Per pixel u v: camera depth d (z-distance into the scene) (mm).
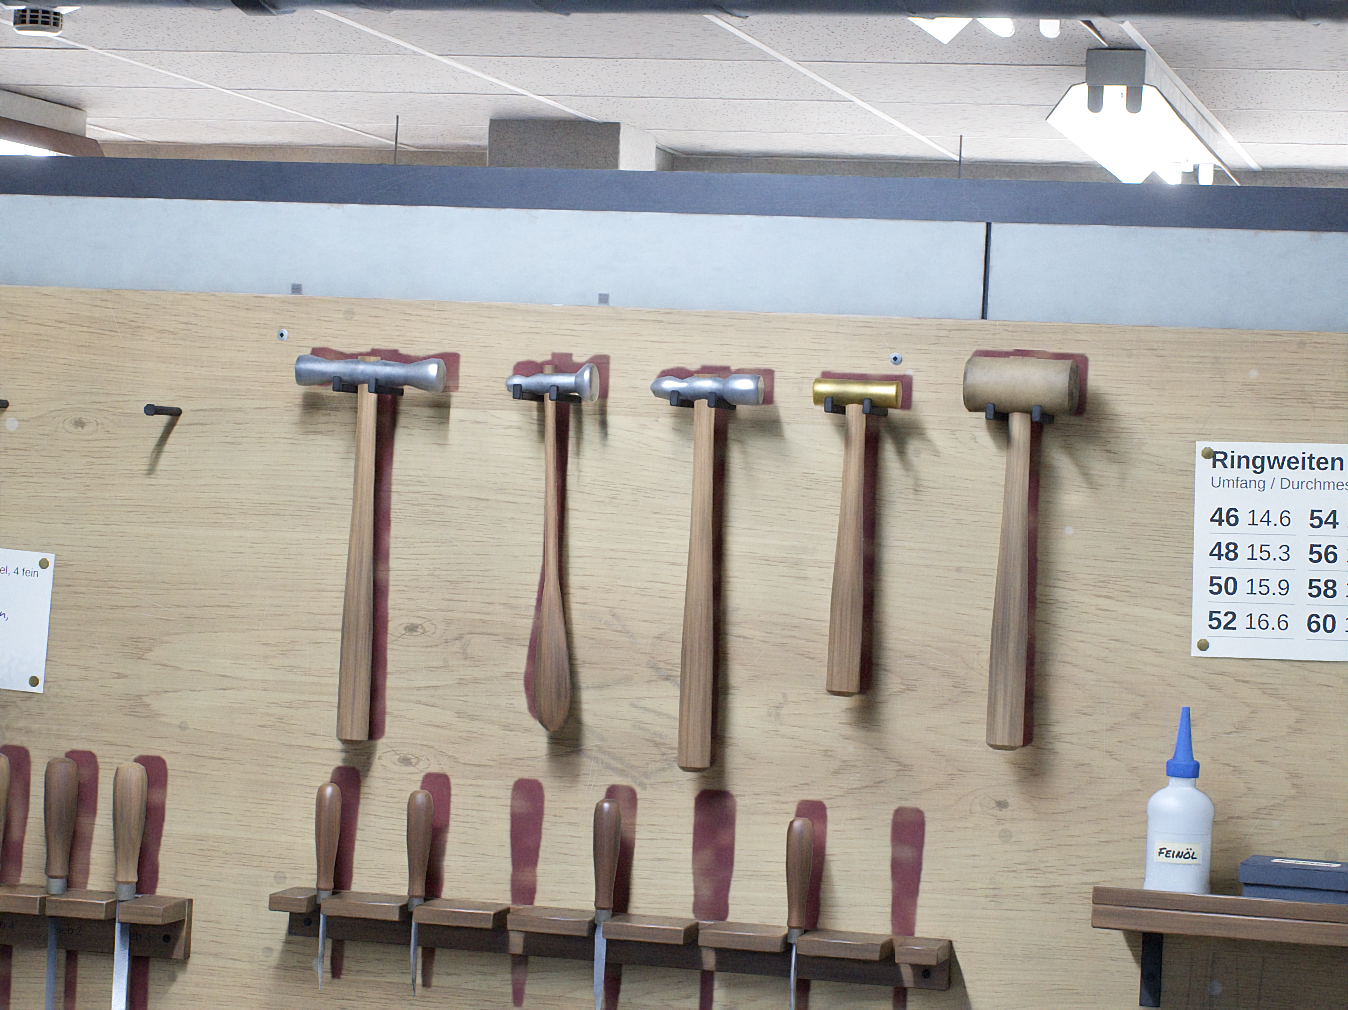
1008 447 2376
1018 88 5999
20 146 7057
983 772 2416
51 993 2554
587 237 2514
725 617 2463
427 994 2519
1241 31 5124
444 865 2516
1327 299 2381
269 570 2550
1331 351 2356
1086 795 2398
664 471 2475
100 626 2584
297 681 2545
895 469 2432
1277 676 2365
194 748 2565
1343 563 2353
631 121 6896
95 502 2585
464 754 2512
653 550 2477
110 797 2582
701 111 6638
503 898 2504
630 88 6301
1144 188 2412
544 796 2497
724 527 2463
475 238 2536
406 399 2524
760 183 2482
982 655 2416
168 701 2570
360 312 2533
